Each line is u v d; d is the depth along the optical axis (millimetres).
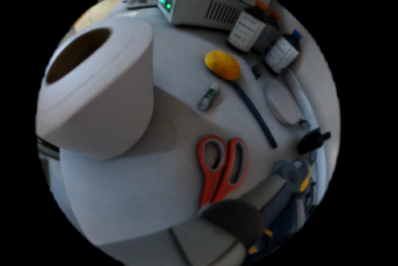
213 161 155
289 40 172
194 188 137
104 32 74
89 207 92
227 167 145
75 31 424
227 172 141
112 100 59
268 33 227
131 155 136
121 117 79
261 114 208
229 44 274
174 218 117
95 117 55
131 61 57
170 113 168
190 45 243
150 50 72
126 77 59
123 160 131
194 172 145
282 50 211
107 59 54
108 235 82
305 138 187
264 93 235
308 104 241
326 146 197
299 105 278
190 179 141
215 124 176
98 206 98
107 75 50
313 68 198
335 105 139
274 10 208
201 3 202
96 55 53
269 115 214
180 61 213
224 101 197
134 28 71
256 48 296
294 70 286
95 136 67
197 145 159
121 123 84
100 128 66
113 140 91
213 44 268
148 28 74
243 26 204
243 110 200
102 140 78
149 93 112
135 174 129
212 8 223
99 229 82
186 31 273
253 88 232
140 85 81
